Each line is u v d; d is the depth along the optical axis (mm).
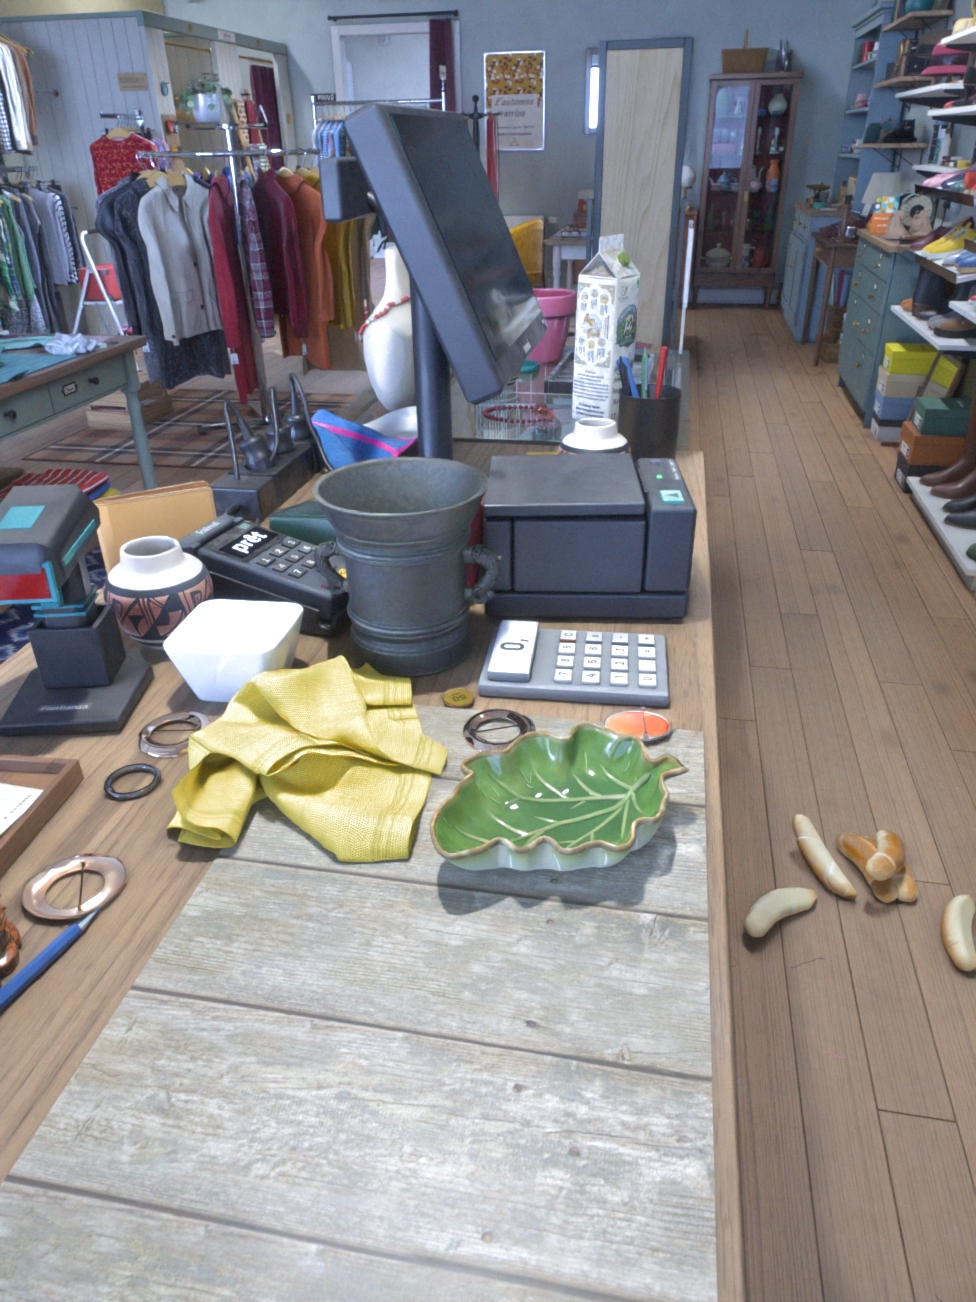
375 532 671
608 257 1301
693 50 7382
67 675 707
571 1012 453
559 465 860
